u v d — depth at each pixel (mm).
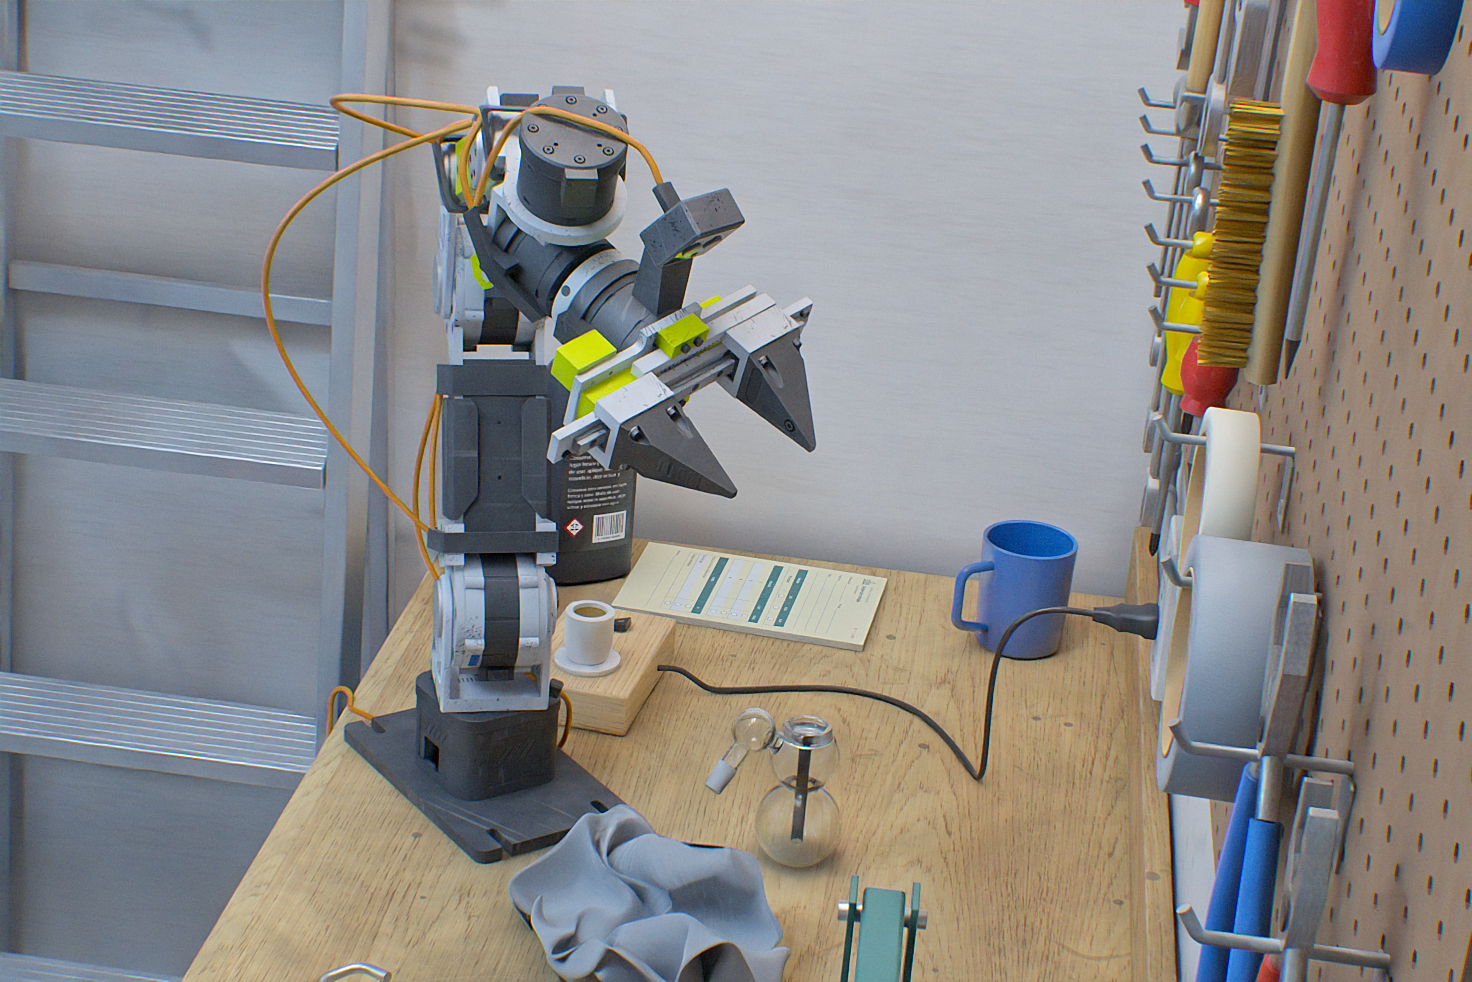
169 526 2421
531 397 1813
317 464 2116
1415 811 808
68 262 2334
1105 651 2199
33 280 2297
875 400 2287
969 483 2305
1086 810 1942
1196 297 1467
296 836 1817
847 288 2251
